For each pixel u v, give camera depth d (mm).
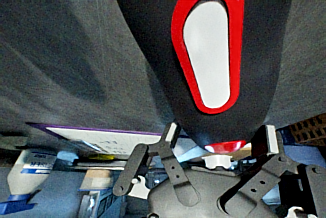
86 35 65
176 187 70
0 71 88
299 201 70
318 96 110
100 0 52
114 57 76
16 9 55
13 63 81
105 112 143
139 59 78
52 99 120
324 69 83
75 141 240
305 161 1213
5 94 113
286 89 102
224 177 76
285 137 1374
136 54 74
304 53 73
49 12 56
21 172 295
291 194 76
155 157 474
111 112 143
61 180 607
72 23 60
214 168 658
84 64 82
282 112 138
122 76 91
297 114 142
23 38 66
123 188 80
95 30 62
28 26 61
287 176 84
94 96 114
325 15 56
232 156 701
